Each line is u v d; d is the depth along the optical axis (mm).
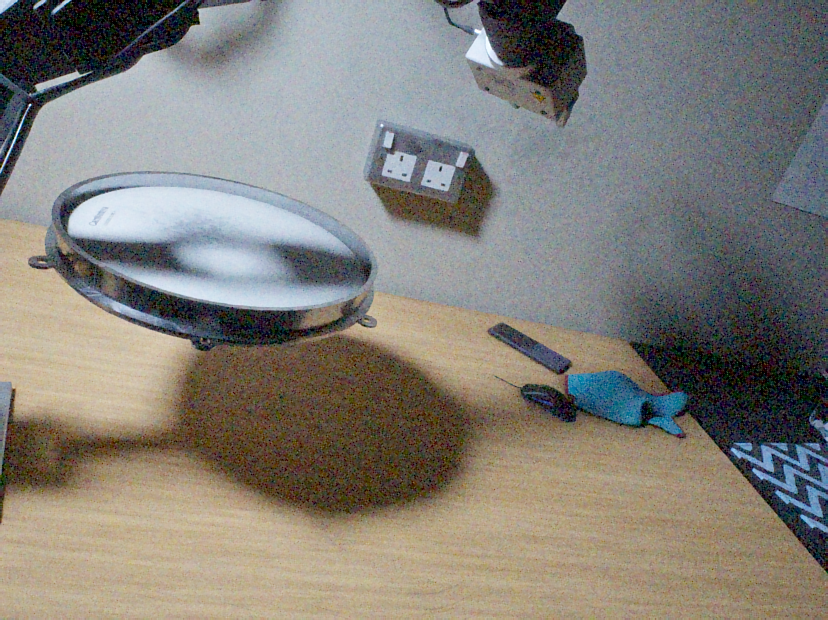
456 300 1071
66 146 843
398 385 786
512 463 715
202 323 440
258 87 852
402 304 996
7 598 410
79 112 825
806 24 947
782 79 984
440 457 685
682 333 1198
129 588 444
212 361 712
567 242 1056
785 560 707
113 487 517
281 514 547
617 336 1172
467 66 888
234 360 727
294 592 483
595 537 645
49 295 727
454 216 996
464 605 521
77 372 626
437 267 1034
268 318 454
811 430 1048
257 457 600
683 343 1211
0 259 761
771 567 688
